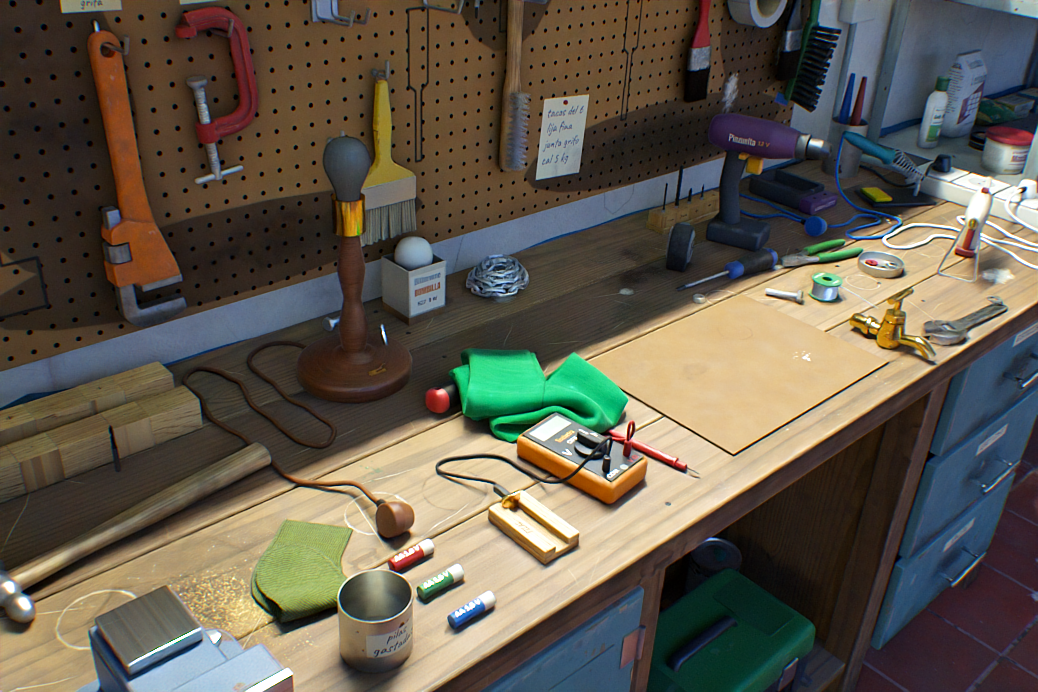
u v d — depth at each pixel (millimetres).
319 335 1380
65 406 1125
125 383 1173
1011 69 2760
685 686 1589
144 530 1011
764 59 1895
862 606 1815
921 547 1817
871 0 2042
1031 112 2616
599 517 1071
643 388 1298
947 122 2359
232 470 1072
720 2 1736
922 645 2108
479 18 1388
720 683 1599
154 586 945
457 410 1235
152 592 808
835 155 2066
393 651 863
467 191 1505
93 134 1089
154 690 739
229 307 1326
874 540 1750
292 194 1294
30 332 1129
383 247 1436
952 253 1762
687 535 1075
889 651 2087
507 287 1501
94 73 1046
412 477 1114
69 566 961
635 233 1759
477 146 1482
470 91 1430
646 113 1719
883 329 1430
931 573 1937
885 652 2084
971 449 1784
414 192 1403
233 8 1140
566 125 1594
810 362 1383
